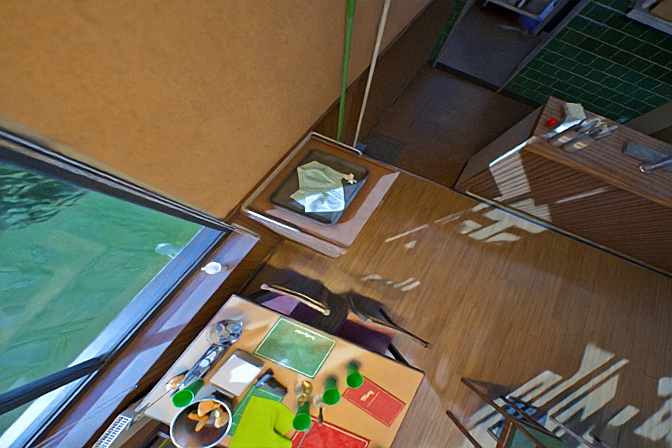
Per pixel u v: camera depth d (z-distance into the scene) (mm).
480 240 2090
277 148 853
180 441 789
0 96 249
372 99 1597
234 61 473
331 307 1747
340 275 1829
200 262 1143
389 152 2248
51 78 273
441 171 2267
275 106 686
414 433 1570
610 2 1738
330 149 994
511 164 1540
